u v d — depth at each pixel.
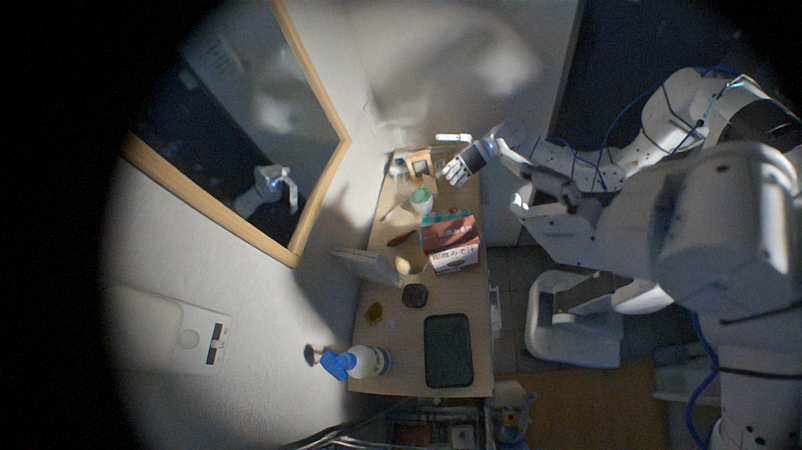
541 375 1.245
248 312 0.221
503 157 0.191
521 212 0.233
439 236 0.411
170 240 0.120
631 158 0.417
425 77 0.549
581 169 0.514
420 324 0.483
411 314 0.494
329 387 0.378
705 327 0.113
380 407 0.590
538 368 1.268
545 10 0.356
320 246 0.392
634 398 1.121
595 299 0.652
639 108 0.694
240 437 0.168
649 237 0.108
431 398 1.228
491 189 1.081
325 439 0.290
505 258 1.603
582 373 1.230
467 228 0.415
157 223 0.105
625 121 0.770
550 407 1.162
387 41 0.429
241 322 0.208
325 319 0.397
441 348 0.454
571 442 1.058
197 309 0.142
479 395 0.413
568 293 0.847
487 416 0.500
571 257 0.214
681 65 0.469
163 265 0.113
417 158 0.598
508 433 0.954
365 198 0.587
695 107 0.221
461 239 0.406
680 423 0.995
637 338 1.283
